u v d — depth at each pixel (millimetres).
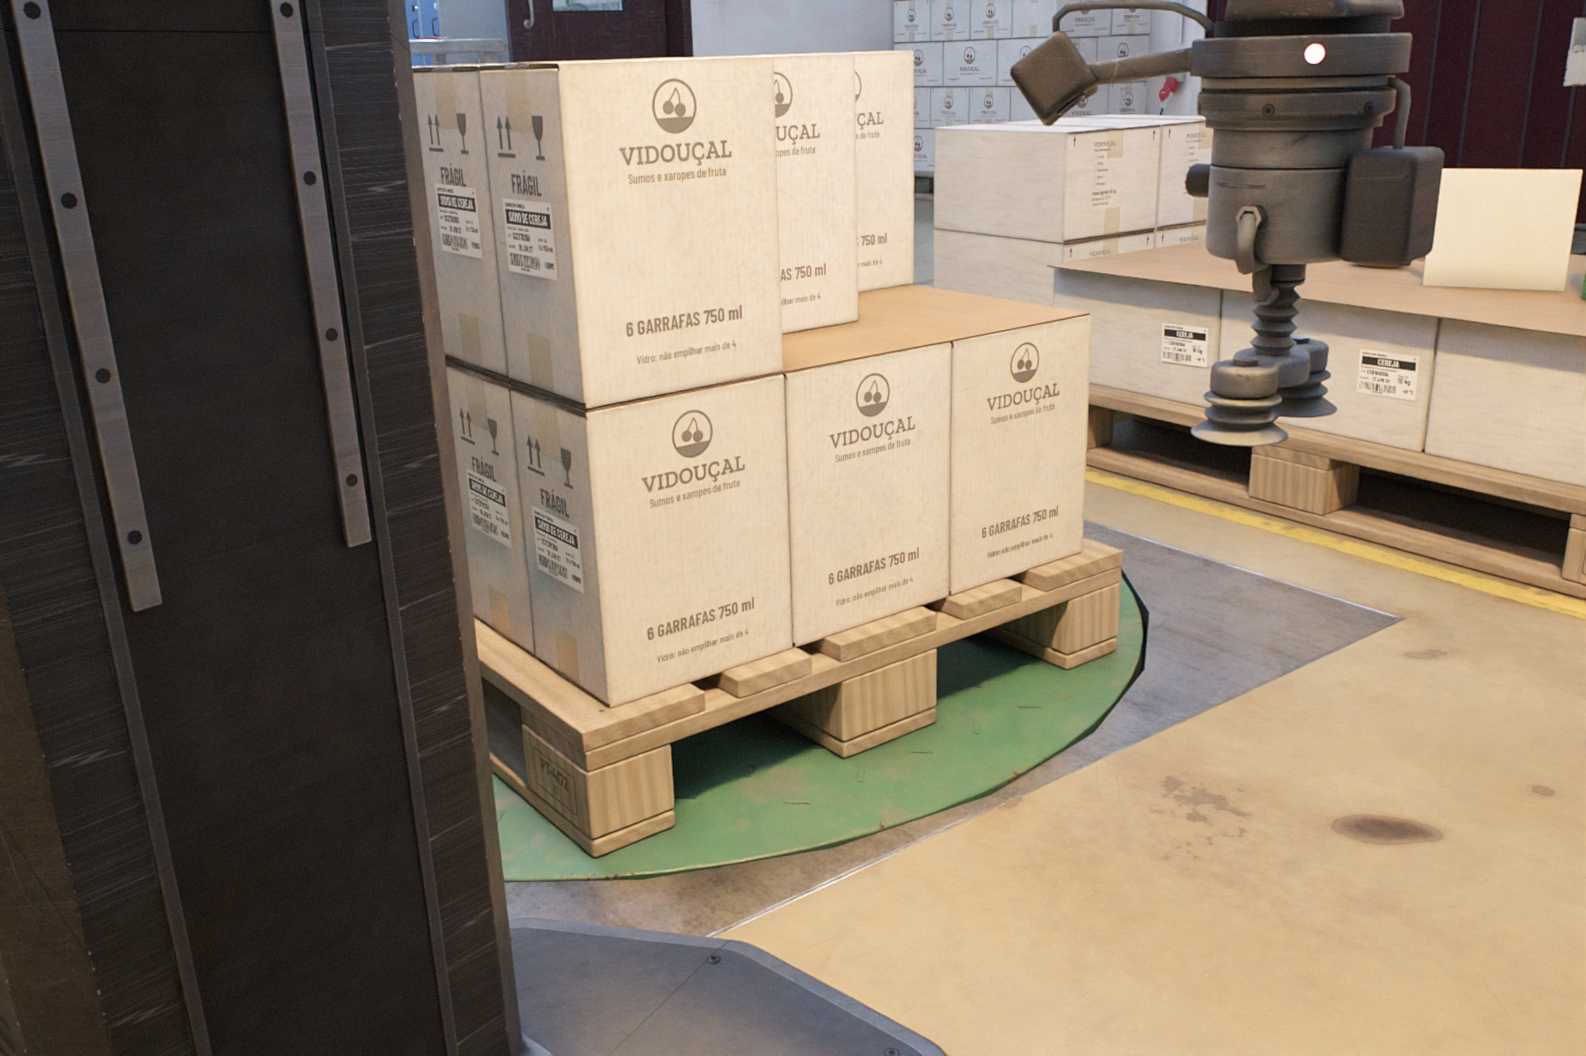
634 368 1327
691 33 7266
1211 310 2433
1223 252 480
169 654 527
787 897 1337
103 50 467
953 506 1637
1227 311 2407
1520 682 1727
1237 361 482
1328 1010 1157
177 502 518
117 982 539
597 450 1324
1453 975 1194
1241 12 446
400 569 597
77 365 481
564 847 1435
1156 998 1178
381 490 580
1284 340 494
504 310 1398
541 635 1504
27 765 501
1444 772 1523
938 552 1641
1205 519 2354
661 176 1292
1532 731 1606
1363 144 460
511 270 1361
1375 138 6297
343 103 535
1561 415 1993
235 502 535
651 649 1423
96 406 486
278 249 527
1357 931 1257
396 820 622
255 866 573
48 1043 541
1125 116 3269
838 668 1549
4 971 530
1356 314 2214
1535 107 5773
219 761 552
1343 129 453
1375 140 6299
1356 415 2253
